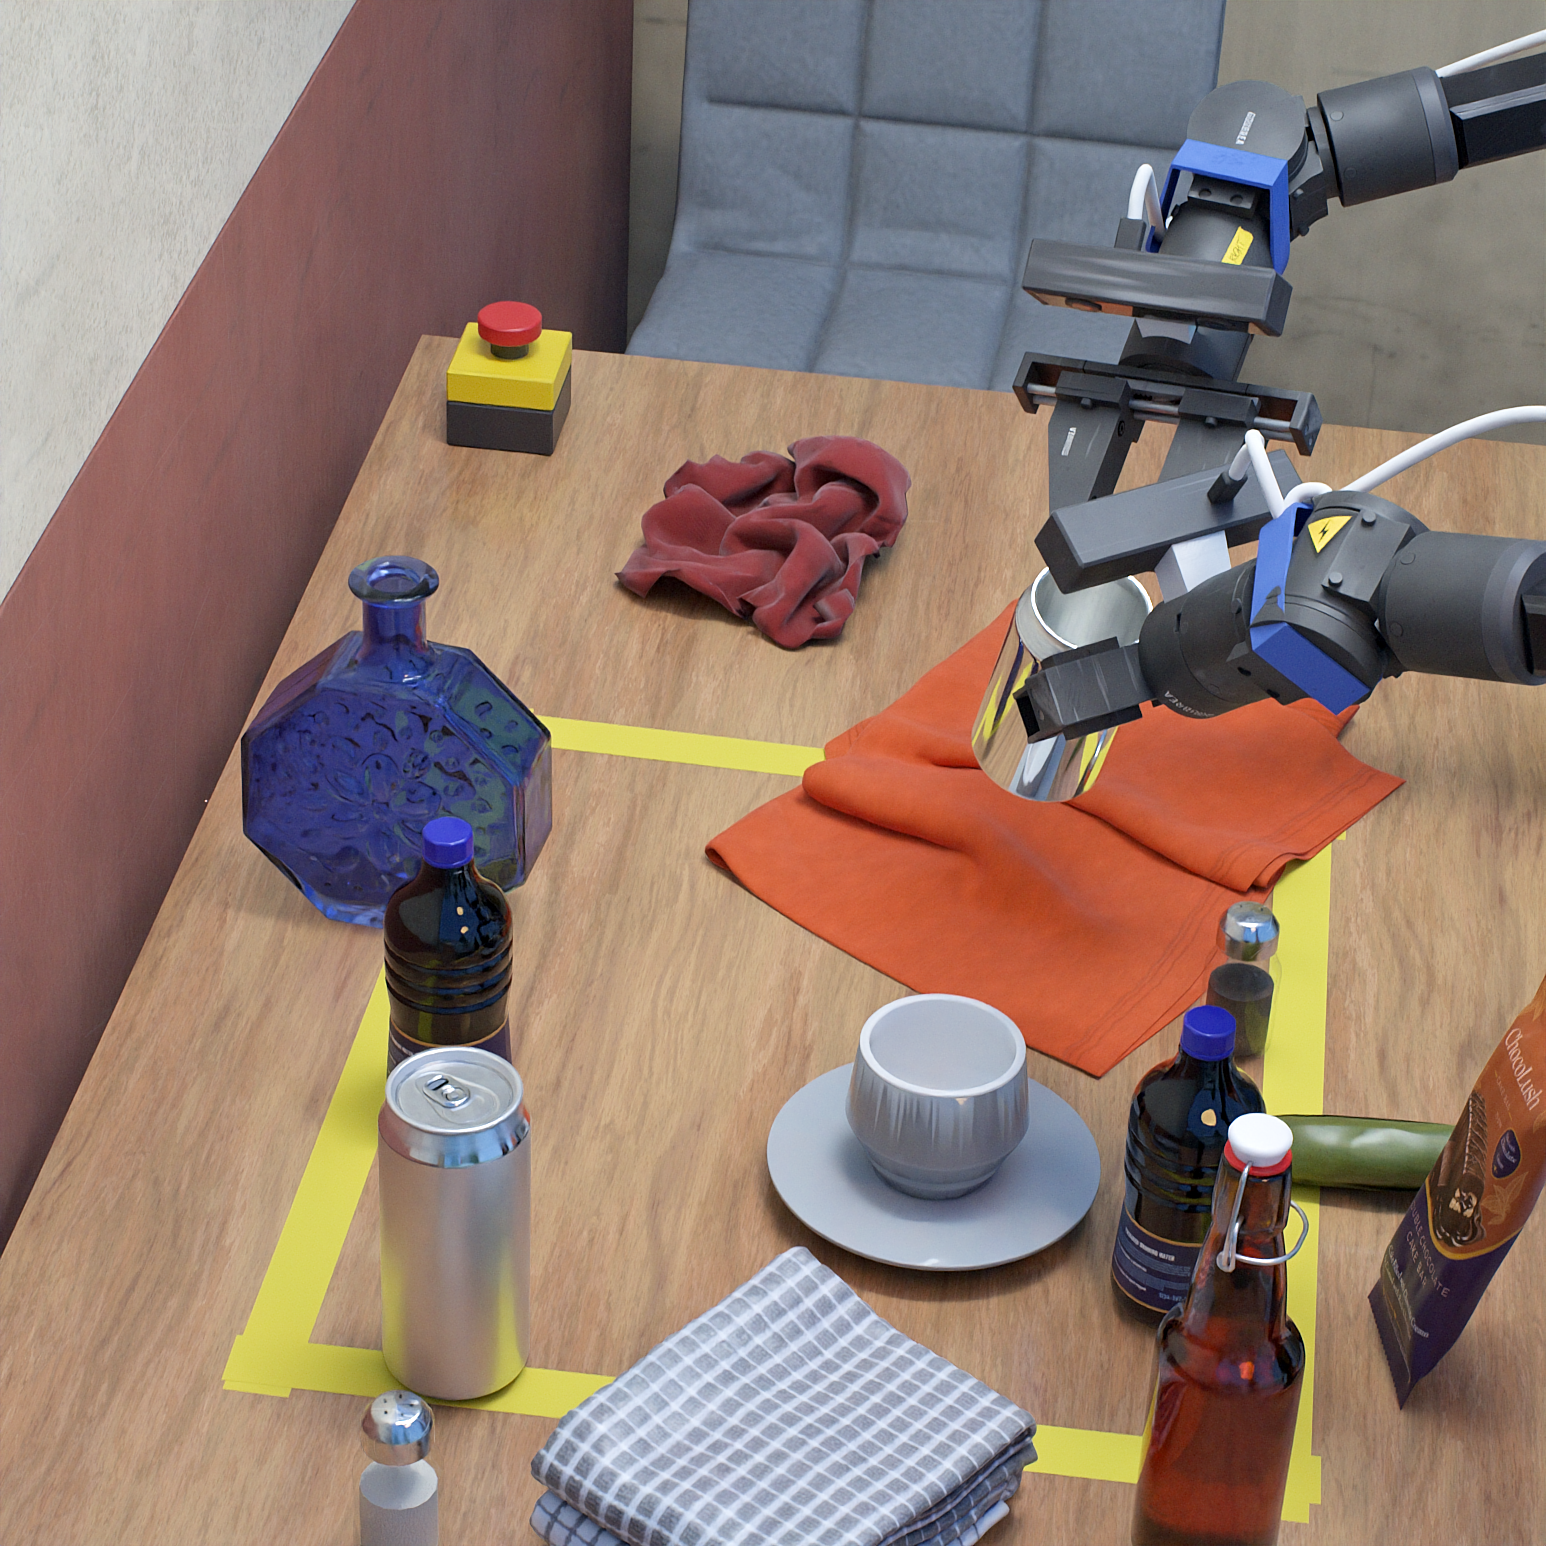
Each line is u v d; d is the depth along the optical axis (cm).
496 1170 167.3
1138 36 320.2
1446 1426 176.0
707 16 324.9
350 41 255.5
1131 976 202.8
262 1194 186.1
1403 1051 198.8
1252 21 368.0
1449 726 224.2
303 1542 167.3
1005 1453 166.7
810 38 324.4
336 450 265.2
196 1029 196.4
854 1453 163.6
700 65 326.7
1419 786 218.9
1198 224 189.6
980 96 324.1
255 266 236.6
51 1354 176.4
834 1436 164.2
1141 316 186.0
